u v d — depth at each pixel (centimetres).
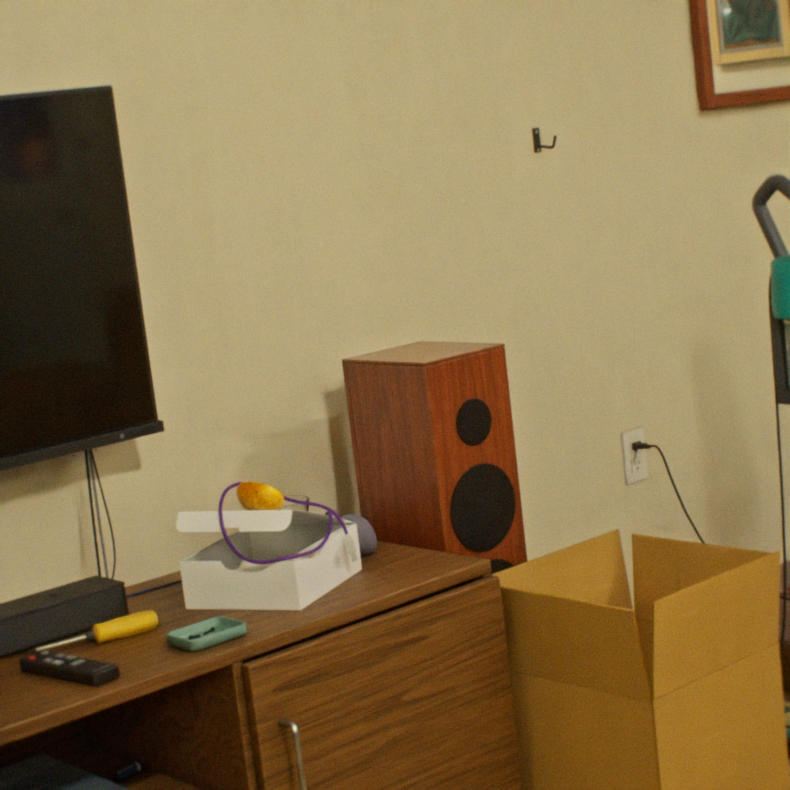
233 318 301.7
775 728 277.9
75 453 282.2
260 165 304.1
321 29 311.6
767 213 301.0
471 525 294.1
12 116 259.6
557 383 355.6
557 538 357.6
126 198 273.5
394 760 258.6
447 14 331.4
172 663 237.0
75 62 279.0
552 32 350.4
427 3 328.0
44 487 278.7
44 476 278.6
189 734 253.6
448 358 289.3
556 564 289.3
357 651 252.9
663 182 374.7
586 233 359.4
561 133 353.3
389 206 323.9
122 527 288.7
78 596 255.9
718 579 263.9
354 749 253.3
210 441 299.6
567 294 356.5
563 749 274.7
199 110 295.1
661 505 378.8
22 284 262.0
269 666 242.4
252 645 242.8
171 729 257.3
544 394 353.3
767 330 401.0
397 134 324.5
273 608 257.9
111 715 270.7
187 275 295.0
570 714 271.9
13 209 260.4
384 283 324.0
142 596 274.8
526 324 349.0
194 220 295.5
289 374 310.3
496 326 343.5
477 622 268.6
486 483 296.0
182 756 256.4
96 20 281.2
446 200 333.3
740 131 391.4
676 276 378.8
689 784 264.2
